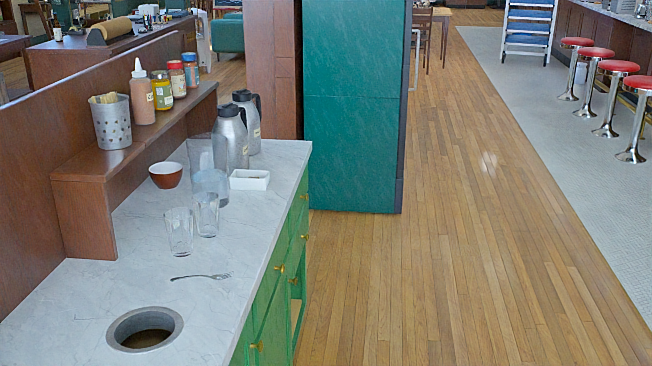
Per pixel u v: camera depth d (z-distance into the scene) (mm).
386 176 3653
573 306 2847
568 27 8120
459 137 5233
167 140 2193
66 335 1227
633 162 4649
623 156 4719
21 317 1283
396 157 3595
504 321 2738
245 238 1627
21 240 1323
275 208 1806
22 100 1306
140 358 1163
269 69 3483
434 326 2703
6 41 5590
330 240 3463
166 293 1376
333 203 3770
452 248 3379
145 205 1822
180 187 1953
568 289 2985
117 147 1573
